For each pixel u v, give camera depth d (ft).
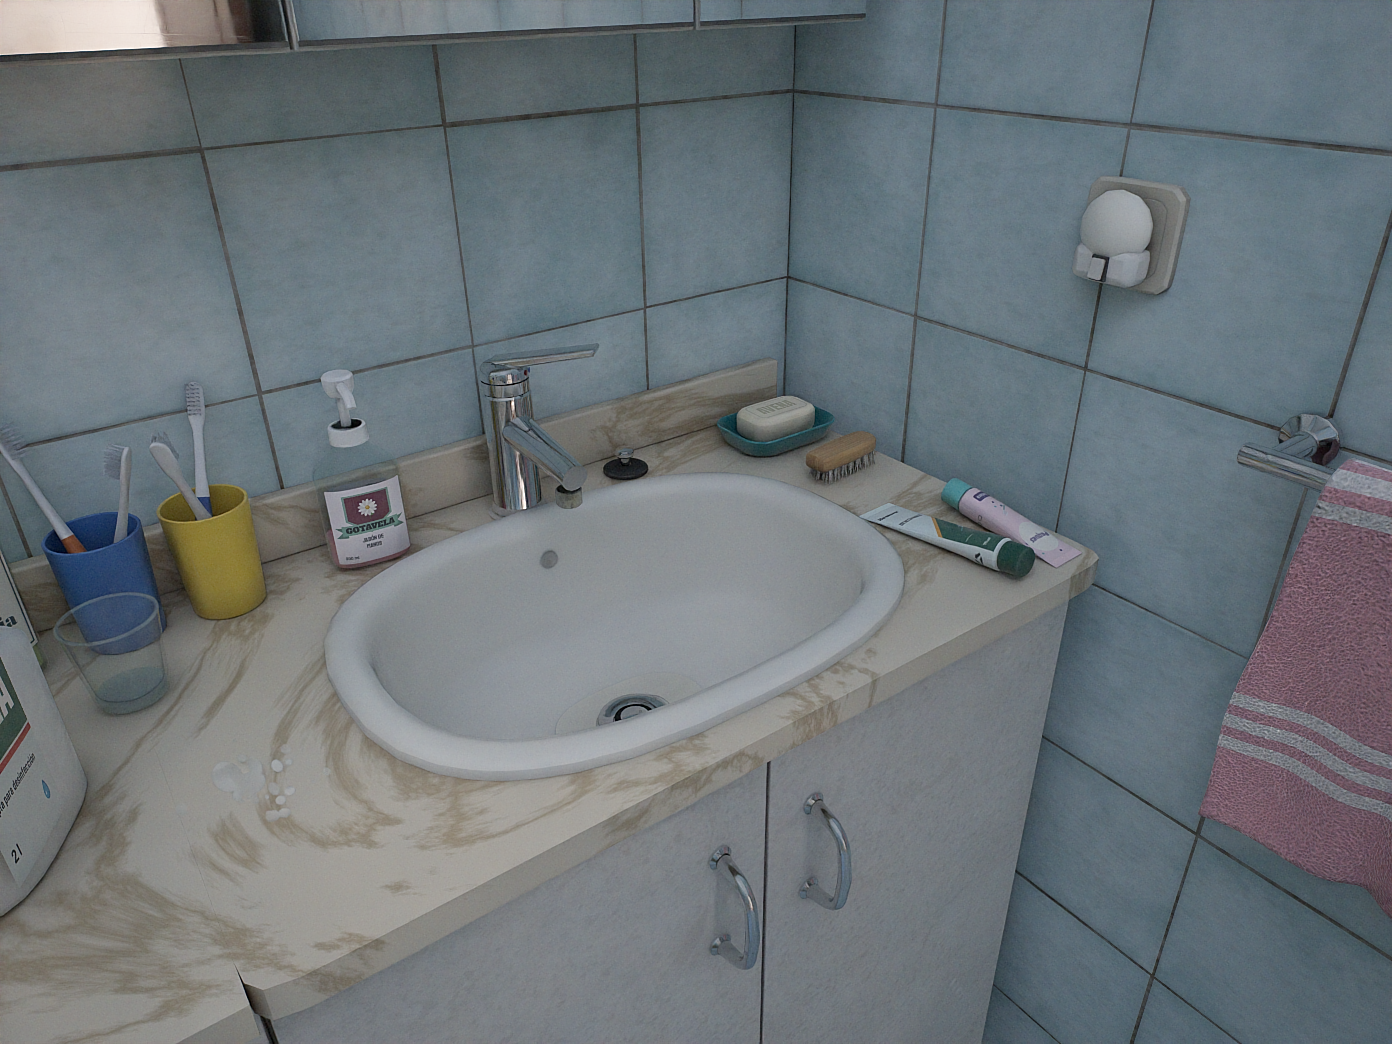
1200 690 2.878
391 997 1.958
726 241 3.576
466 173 2.924
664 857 2.305
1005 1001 4.042
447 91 2.802
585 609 3.287
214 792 2.119
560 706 3.024
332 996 1.866
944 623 2.619
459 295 3.057
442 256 2.978
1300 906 2.821
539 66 2.929
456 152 2.883
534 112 2.974
